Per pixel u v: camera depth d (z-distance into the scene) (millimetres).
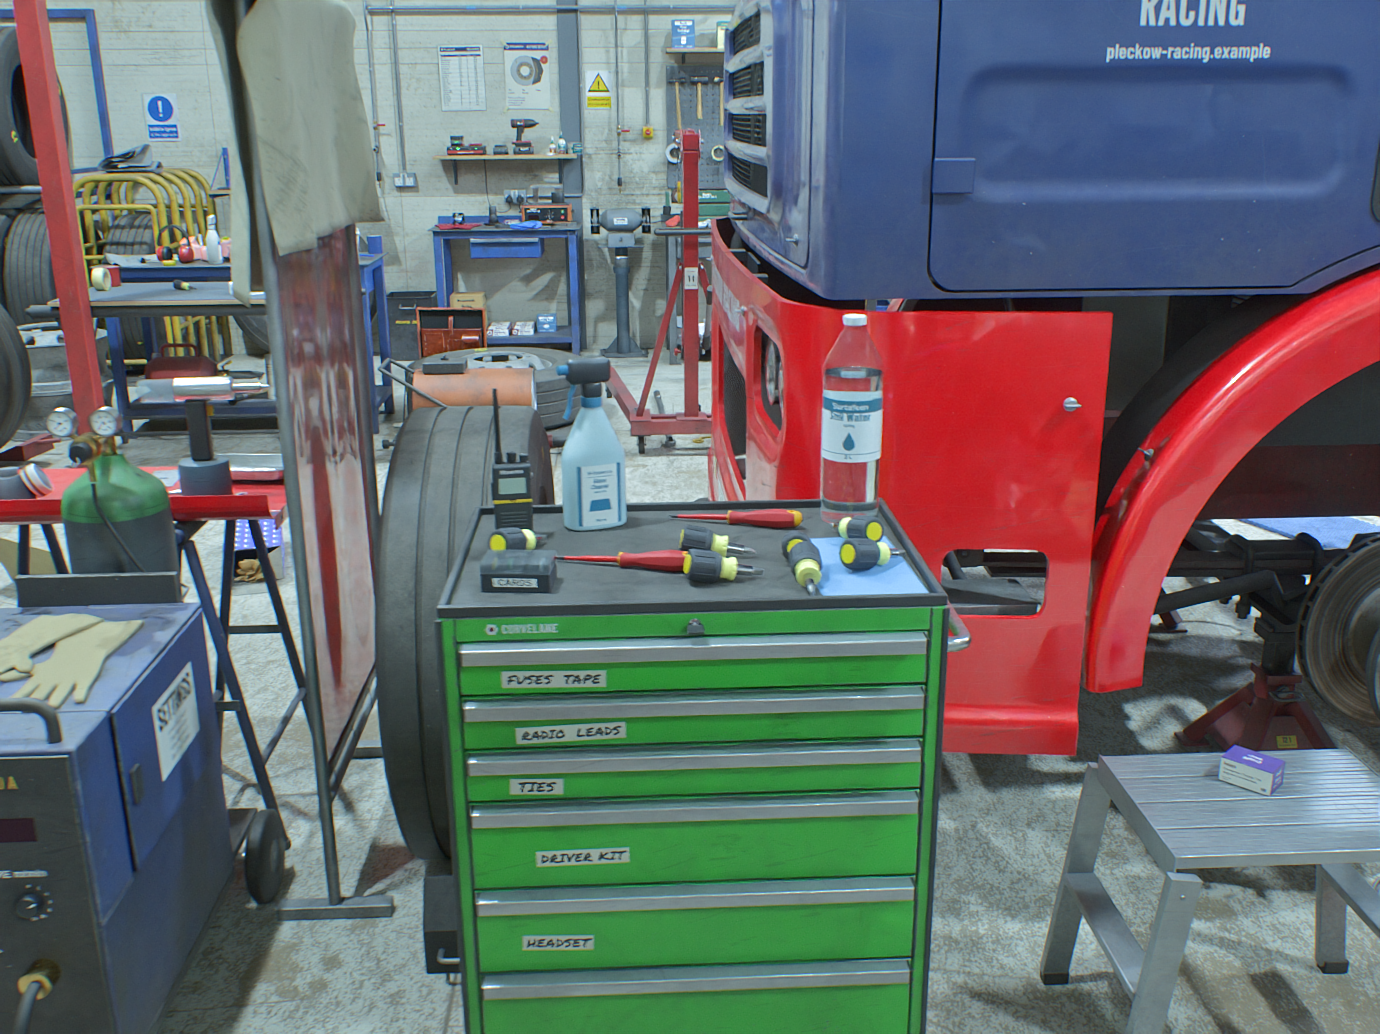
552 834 1802
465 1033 1890
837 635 1730
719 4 8667
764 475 2698
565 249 9083
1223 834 2103
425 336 8311
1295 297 2461
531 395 6134
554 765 1741
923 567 1830
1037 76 2238
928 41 2207
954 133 2255
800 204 2556
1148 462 2411
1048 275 2338
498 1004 1881
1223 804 2197
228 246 6659
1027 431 2359
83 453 2377
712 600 1712
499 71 8719
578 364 1968
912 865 1848
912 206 2288
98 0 8460
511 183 8941
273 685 3859
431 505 2520
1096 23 2212
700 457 6372
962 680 2515
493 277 9128
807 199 2451
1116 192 2303
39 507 2704
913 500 2413
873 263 2315
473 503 2525
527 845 1805
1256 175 2312
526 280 9146
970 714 2527
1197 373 2477
